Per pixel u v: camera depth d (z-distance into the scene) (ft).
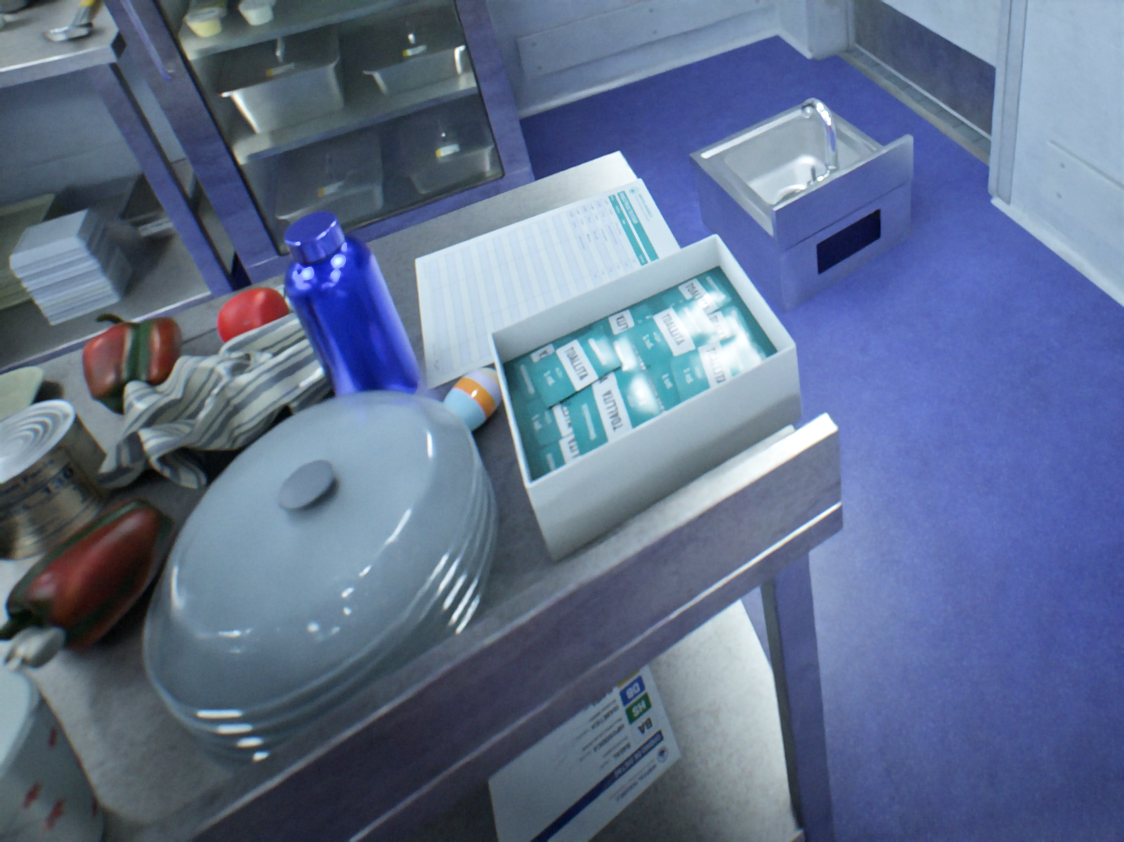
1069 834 3.587
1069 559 4.558
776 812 2.996
